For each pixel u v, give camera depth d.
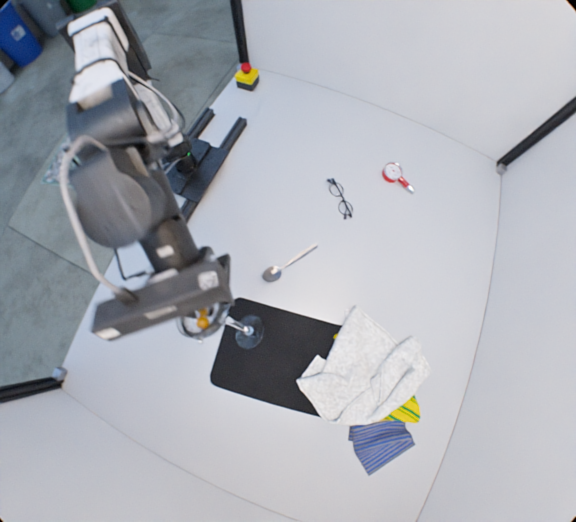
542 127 0.551
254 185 0.706
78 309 1.303
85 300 1.318
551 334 0.394
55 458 0.350
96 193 0.144
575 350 0.331
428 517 0.458
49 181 1.519
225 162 0.726
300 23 0.623
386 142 0.756
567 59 0.382
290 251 0.657
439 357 0.591
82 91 0.181
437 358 0.590
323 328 0.606
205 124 0.750
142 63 0.306
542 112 0.524
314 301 0.625
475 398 0.524
